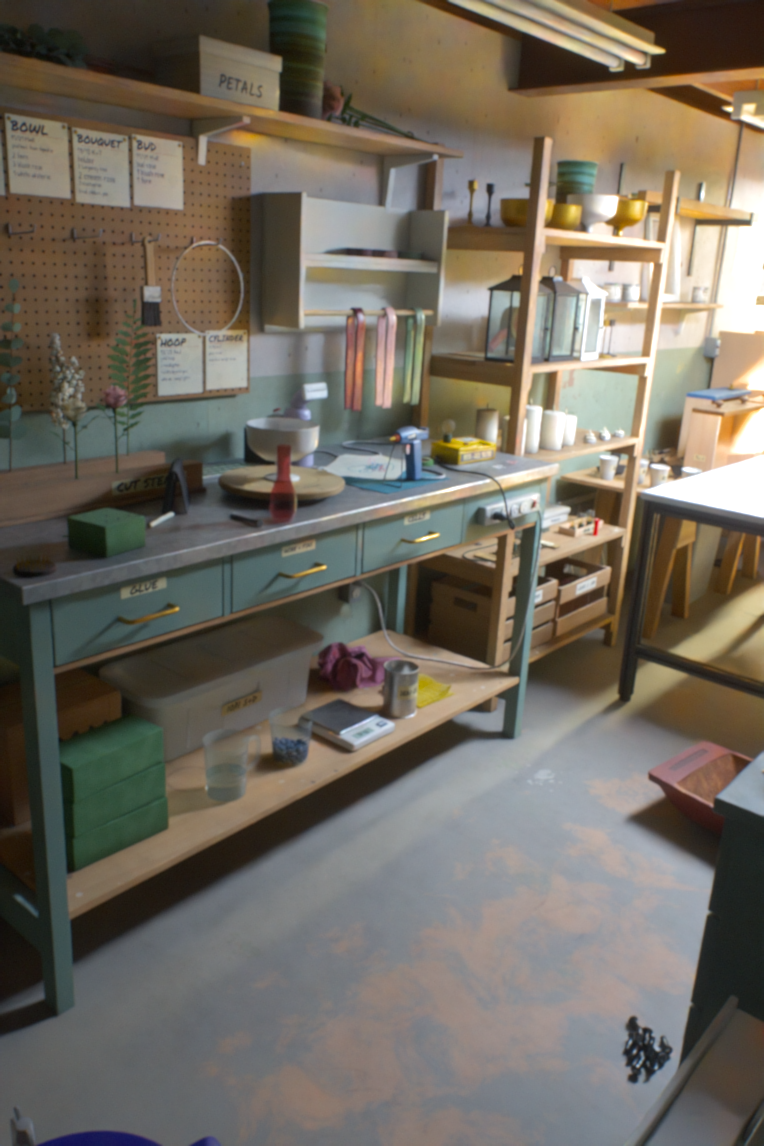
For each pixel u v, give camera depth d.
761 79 4.276
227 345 2.466
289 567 2.022
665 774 2.590
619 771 2.849
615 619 3.775
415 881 2.287
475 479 2.496
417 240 2.900
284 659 2.515
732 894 1.105
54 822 1.711
